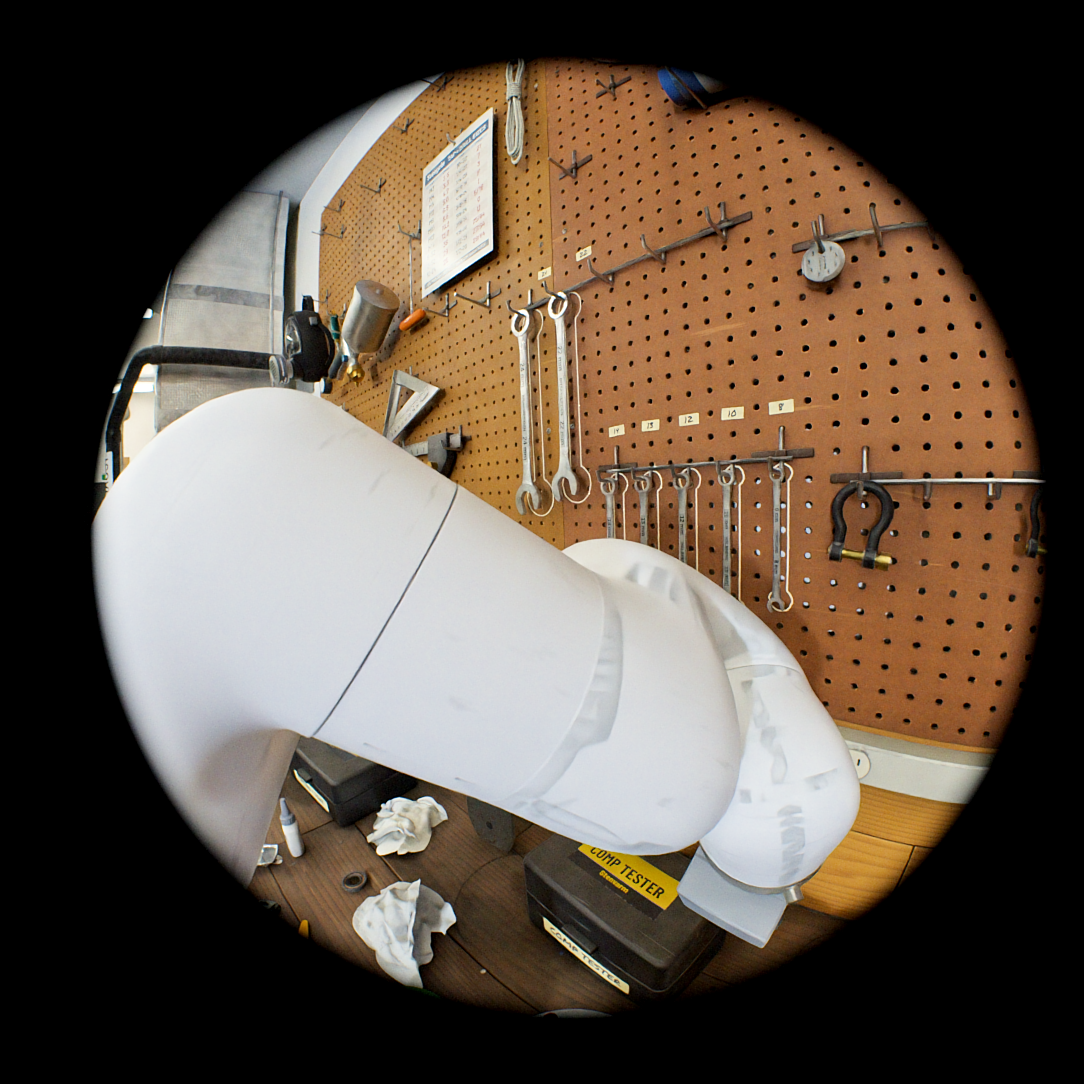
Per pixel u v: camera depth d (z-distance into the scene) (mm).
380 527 84
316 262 1317
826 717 172
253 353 1300
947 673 326
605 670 106
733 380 432
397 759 93
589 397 562
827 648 397
